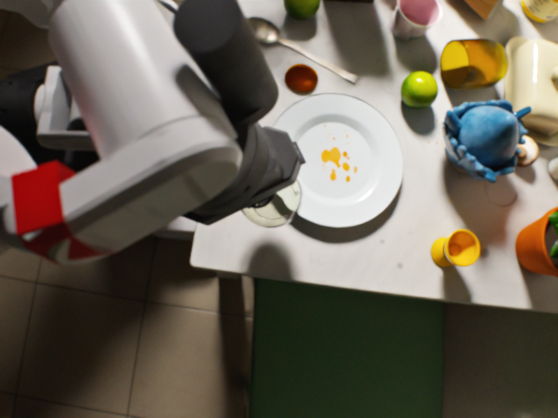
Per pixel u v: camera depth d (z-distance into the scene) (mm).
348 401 884
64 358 1271
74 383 1259
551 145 699
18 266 1312
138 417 1256
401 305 932
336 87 701
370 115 678
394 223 665
